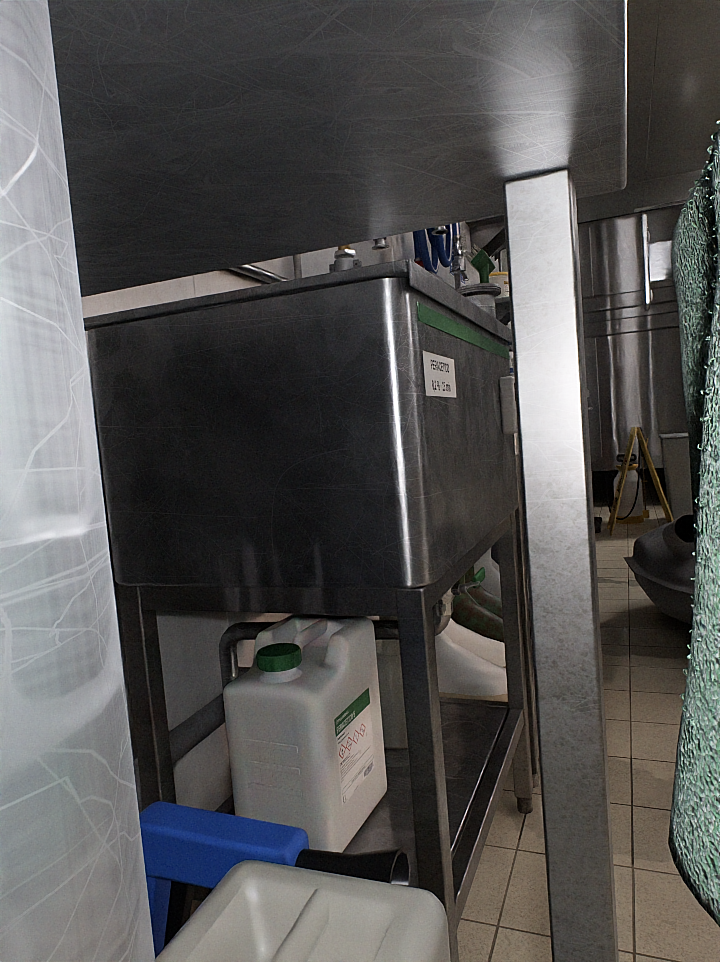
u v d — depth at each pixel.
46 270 0.109
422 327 0.665
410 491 0.648
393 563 0.657
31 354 0.104
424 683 0.668
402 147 0.343
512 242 0.403
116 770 0.121
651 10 3.880
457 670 1.400
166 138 0.311
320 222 0.452
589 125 0.335
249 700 0.816
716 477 0.206
